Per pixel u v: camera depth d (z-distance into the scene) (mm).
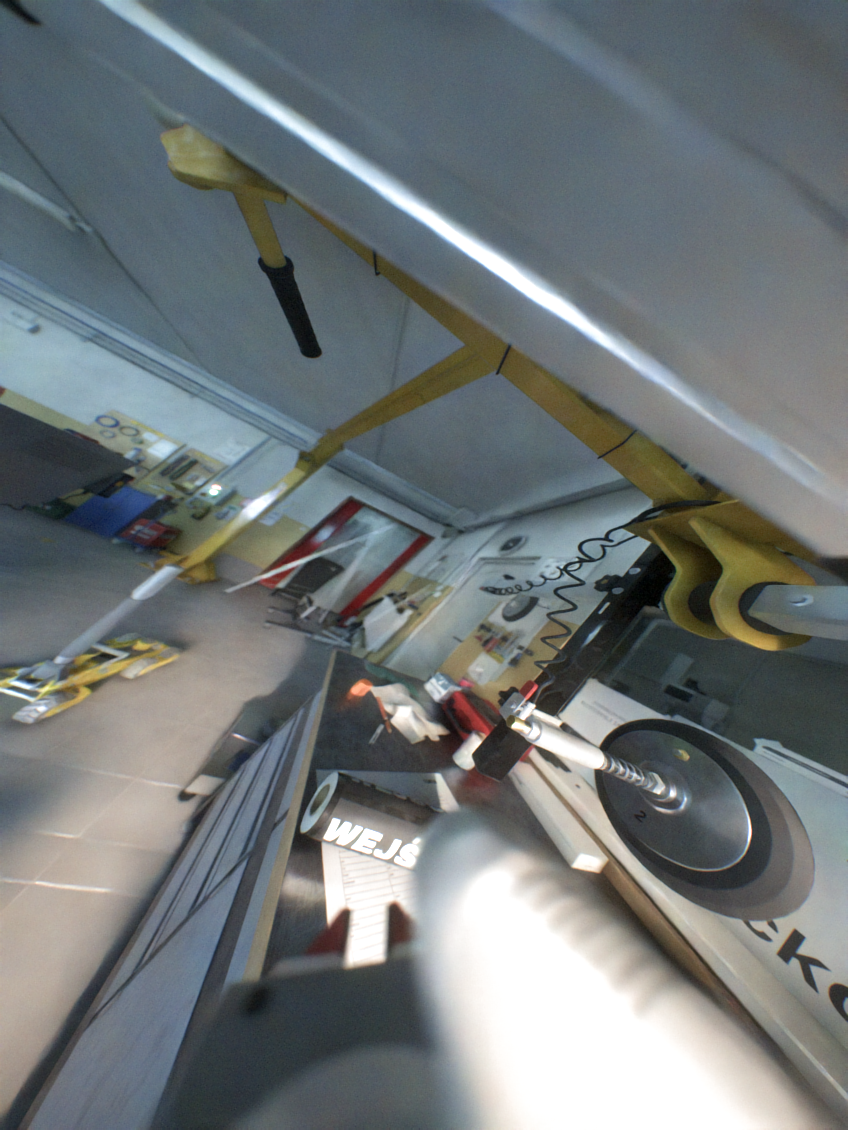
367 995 70
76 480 1033
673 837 303
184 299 2301
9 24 1102
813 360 65
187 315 2505
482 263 86
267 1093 53
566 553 1627
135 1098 271
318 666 2355
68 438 881
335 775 419
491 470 2817
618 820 352
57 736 949
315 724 624
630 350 85
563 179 63
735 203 54
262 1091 53
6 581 1640
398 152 78
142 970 428
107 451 987
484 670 1342
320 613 3972
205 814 800
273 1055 58
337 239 1342
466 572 2742
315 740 557
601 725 917
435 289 103
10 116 1455
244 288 1901
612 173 59
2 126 1528
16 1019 484
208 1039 61
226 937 354
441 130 68
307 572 3962
